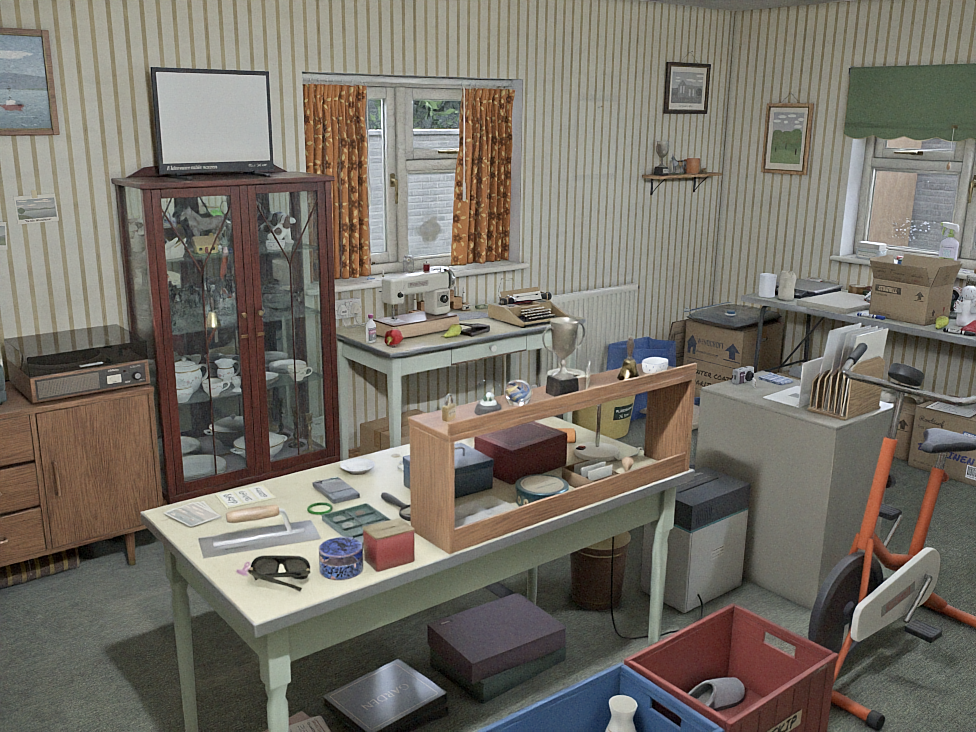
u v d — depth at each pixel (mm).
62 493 3385
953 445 3027
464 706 2827
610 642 3175
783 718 2520
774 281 5180
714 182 6027
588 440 2953
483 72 4696
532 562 2434
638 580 3596
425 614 3340
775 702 2471
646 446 2810
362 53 4251
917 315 4559
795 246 5712
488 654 2839
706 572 3384
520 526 2319
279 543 2232
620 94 5329
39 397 3279
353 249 4501
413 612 2209
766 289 5188
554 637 2975
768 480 3450
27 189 3501
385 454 2818
